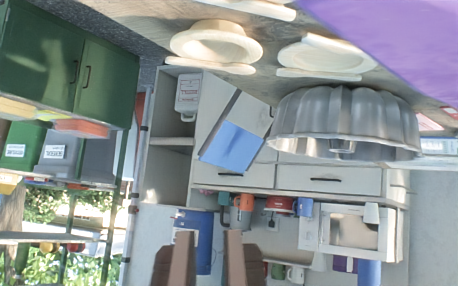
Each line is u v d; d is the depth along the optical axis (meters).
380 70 0.673
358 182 2.240
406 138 0.717
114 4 0.546
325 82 0.758
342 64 0.651
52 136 3.721
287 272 2.737
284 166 2.468
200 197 2.860
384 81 0.721
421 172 2.680
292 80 0.767
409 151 0.821
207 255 3.007
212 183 2.684
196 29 0.530
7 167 3.876
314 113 0.720
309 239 2.449
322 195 2.320
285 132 0.749
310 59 0.646
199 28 0.549
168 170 3.209
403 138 0.714
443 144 1.131
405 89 0.749
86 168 3.584
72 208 3.160
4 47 2.333
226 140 1.692
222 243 3.254
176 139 2.929
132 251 3.680
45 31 2.537
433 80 0.058
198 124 2.840
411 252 2.604
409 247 2.615
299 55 0.635
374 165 2.231
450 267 2.492
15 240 2.375
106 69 2.904
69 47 2.670
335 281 2.714
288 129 0.749
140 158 3.818
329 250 2.389
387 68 0.057
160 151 3.144
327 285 2.733
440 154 1.306
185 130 3.386
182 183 3.337
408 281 2.580
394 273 2.557
